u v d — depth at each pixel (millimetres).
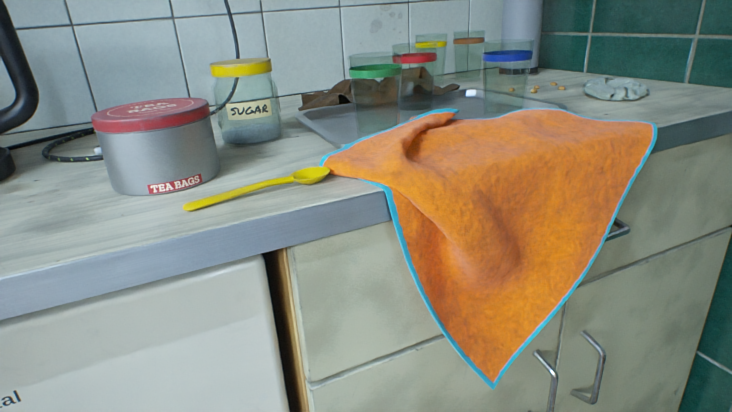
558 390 655
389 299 461
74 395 387
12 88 705
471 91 732
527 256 500
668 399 822
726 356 789
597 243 505
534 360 604
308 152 517
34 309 312
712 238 688
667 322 720
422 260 438
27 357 360
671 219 623
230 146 563
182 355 416
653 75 798
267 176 449
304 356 445
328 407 478
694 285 715
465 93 734
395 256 445
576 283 509
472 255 432
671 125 531
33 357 362
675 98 650
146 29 752
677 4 737
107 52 740
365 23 901
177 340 409
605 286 613
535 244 498
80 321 368
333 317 439
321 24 867
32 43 696
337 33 885
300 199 388
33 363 364
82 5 706
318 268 412
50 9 691
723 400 810
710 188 637
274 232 367
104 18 723
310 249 402
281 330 528
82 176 489
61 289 315
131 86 771
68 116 749
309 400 474
